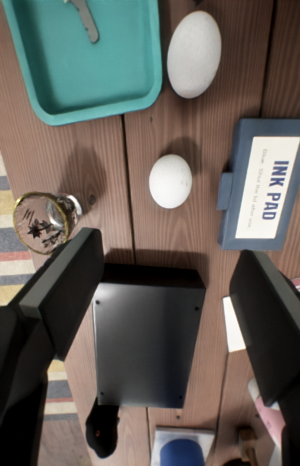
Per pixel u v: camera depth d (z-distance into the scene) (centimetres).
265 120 14.9
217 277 22.0
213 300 23.1
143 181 18.2
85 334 25.0
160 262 21.3
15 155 17.3
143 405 24.3
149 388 23.1
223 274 21.9
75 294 5.4
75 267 5.3
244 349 26.0
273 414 23.7
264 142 15.4
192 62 11.9
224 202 17.2
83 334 25.0
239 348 25.6
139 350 20.9
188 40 11.4
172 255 21.0
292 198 17.0
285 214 17.6
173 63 12.6
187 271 20.9
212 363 27.0
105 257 21.0
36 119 16.3
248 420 31.8
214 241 20.4
